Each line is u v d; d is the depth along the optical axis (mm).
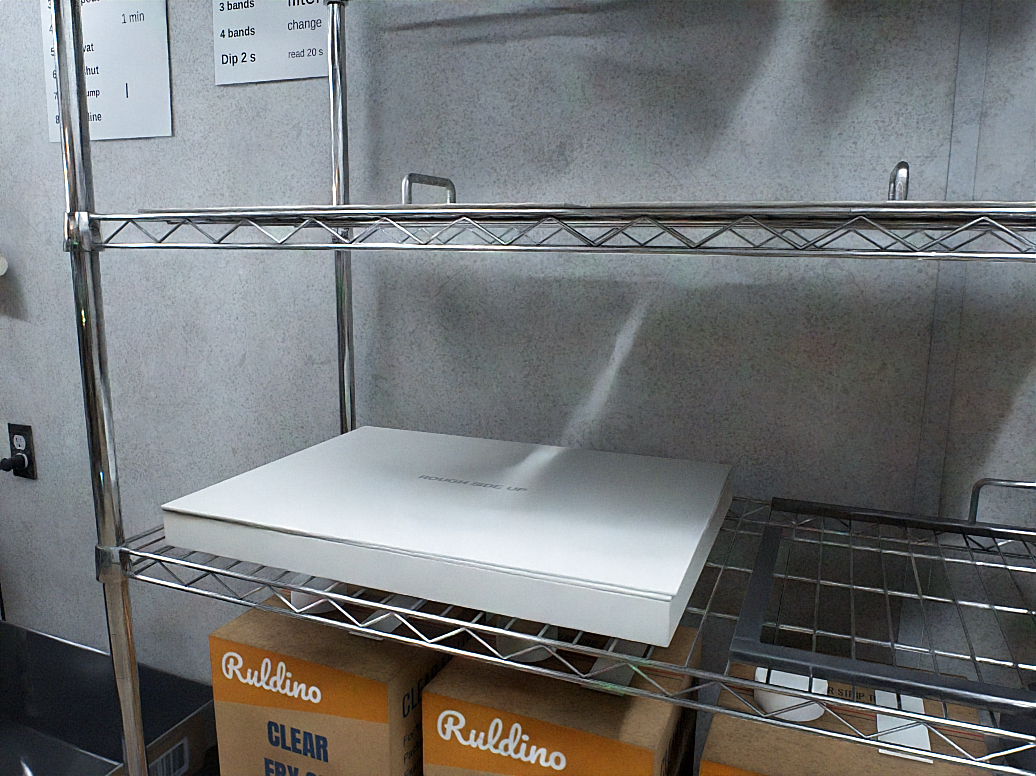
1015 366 882
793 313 965
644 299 1033
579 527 749
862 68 890
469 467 945
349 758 837
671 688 788
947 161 873
